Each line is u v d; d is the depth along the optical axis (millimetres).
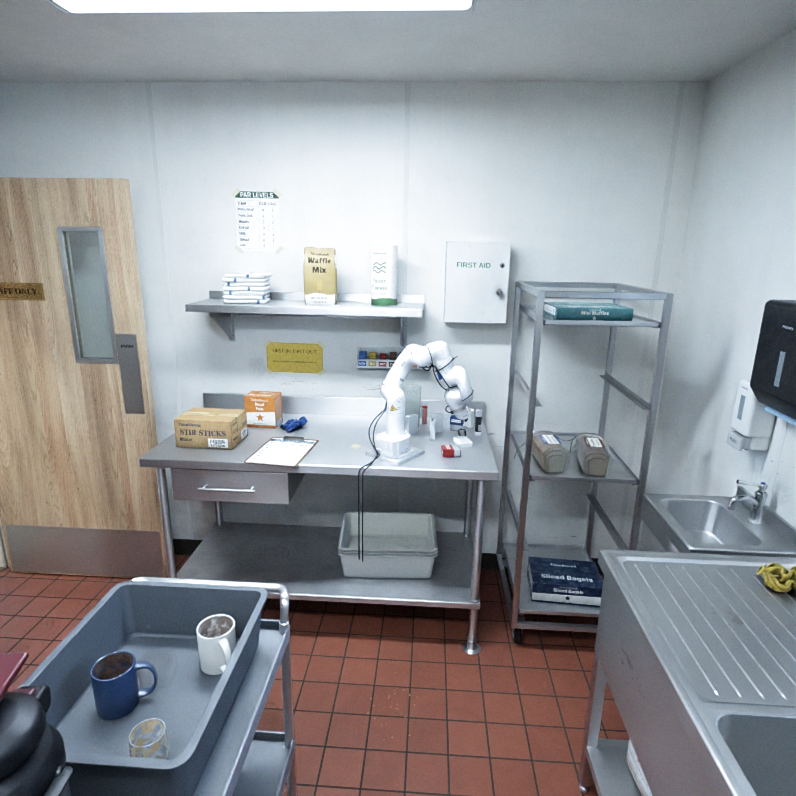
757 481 1958
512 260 2657
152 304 2823
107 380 2665
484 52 2094
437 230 2641
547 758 1960
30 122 2625
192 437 2386
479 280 2574
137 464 2775
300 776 1879
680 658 1219
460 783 1863
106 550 2920
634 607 1377
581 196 2562
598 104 2456
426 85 2478
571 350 2754
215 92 2540
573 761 1950
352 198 2626
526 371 2796
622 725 2100
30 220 2483
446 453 2328
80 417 2726
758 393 1771
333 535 2945
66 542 2922
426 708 2164
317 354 2838
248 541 2873
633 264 2627
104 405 2701
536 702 2200
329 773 1891
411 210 2624
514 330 2668
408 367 2375
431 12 1743
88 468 2798
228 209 2675
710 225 2346
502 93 2468
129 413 2702
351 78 2447
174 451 2358
